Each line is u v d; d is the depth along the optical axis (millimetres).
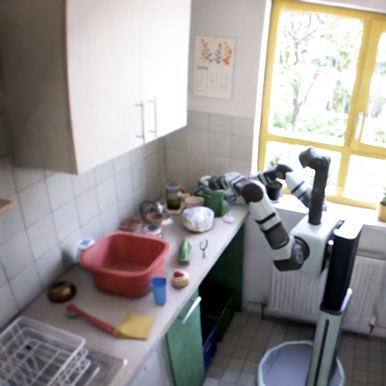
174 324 1433
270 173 1729
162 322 1304
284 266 1372
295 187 1700
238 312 2690
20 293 1165
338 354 2476
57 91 923
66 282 1323
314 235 1453
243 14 1776
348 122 2083
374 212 2288
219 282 2579
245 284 2601
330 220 1594
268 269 2516
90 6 896
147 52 1270
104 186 1629
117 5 1015
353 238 1441
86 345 1125
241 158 2151
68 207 1394
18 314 1155
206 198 2037
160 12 1274
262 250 2448
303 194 1704
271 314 2692
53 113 956
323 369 1781
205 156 2168
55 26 831
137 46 1196
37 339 1087
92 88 1020
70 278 1404
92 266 1285
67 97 931
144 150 1930
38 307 1215
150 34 1254
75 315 1231
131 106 1260
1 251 1050
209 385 2071
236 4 1754
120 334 1196
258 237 2404
